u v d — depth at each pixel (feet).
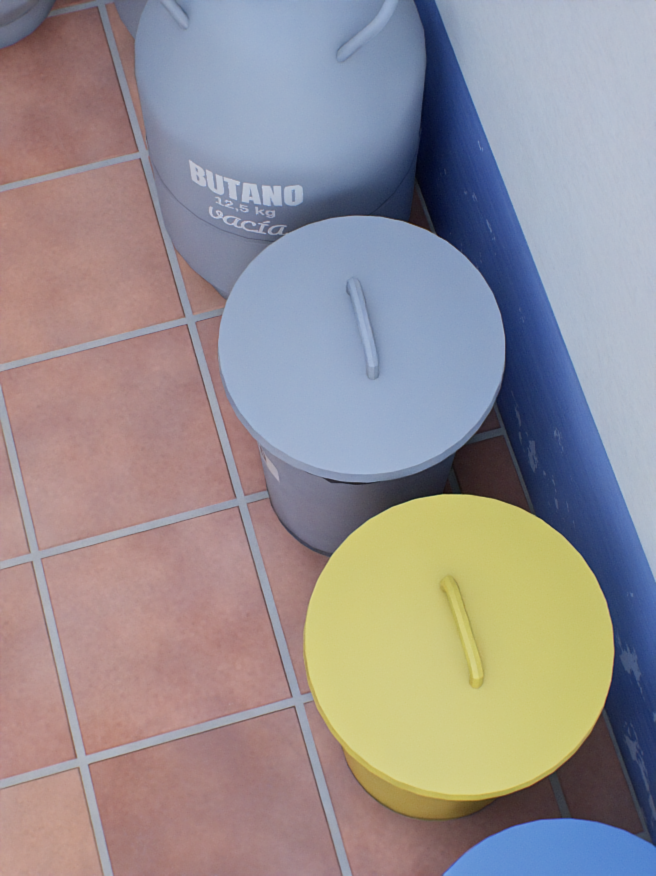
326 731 5.776
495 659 4.563
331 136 5.105
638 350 4.347
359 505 5.350
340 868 5.600
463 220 5.999
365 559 4.718
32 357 6.346
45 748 5.752
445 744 4.501
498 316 5.045
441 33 5.583
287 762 5.735
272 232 5.509
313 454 4.861
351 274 5.035
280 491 5.616
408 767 4.500
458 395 4.917
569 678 4.577
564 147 4.528
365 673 4.572
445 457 4.916
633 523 4.829
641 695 5.254
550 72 4.474
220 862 5.602
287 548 6.038
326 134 5.095
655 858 4.419
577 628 4.635
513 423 6.060
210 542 6.046
